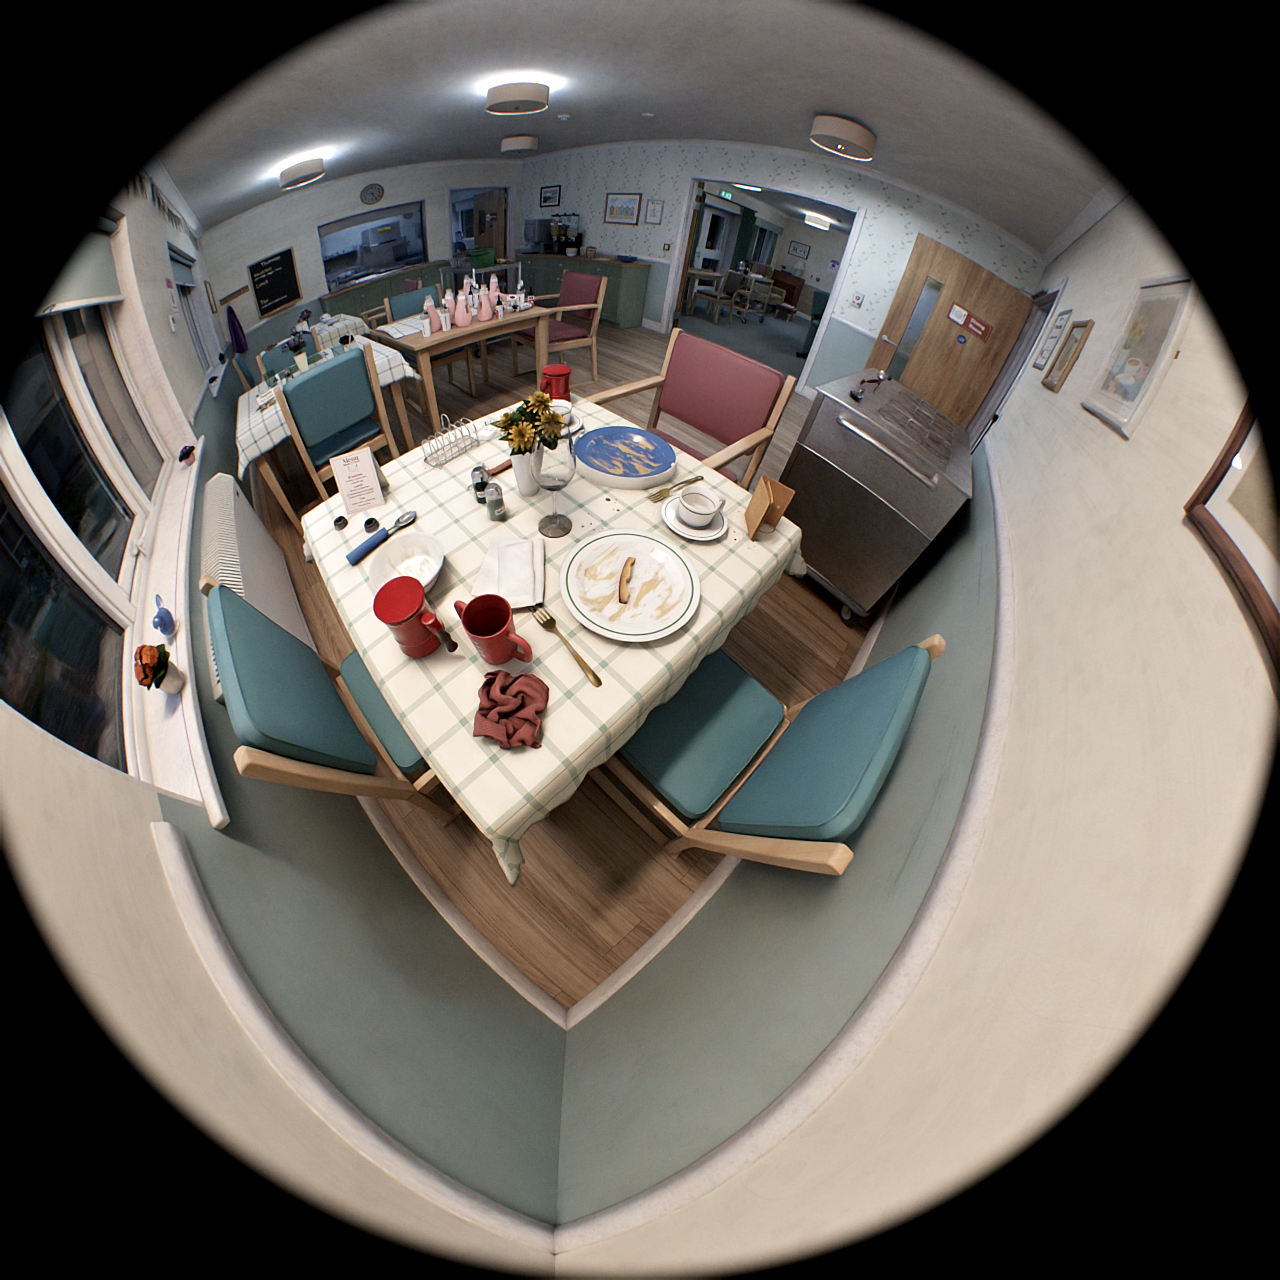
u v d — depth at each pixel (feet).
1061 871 0.450
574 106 3.215
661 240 9.303
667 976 2.143
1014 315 3.554
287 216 4.289
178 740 1.093
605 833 3.629
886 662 1.881
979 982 0.427
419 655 1.853
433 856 3.236
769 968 1.435
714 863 3.528
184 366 2.308
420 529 2.381
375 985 1.146
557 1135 0.701
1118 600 0.697
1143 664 0.456
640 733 2.741
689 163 6.206
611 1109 0.861
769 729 2.869
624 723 1.920
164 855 0.514
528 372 9.027
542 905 3.136
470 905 3.019
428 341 4.685
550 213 10.495
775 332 15.854
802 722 2.291
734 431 4.276
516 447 2.060
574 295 7.179
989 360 4.888
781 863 1.408
